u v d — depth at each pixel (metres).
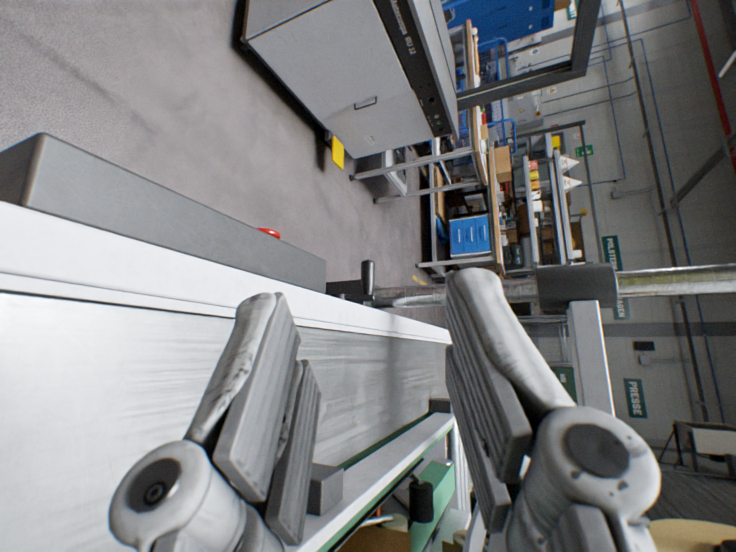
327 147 2.197
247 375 0.074
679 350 5.353
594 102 6.677
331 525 0.281
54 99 0.884
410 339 0.779
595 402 0.457
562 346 6.033
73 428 0.183
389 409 0.587
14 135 0.807
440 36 1.707
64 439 0.179
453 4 2.247
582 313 0.485
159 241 0.247
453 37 2.453
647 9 6.625
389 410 0.587
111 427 0.199
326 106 1.782
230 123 1.442
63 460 0.178
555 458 0.052
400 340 0.669
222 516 0.062
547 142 4.241
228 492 0.065
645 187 6.012
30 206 0.183
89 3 0.981
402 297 0.618
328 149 2.207
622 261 5.923
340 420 0.436
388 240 3.087
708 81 5.950
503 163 3.657
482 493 0.082
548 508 0.056
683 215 5.697
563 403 0.060
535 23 4.855
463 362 0.083
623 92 6.495
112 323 0.205
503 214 3.880
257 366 0.075
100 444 0.194
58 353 0.180
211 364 0.266
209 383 0.074
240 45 1.510
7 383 0.161
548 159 4.029
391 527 0.472
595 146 6.500
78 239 0.194
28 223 0.175
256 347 0.080
